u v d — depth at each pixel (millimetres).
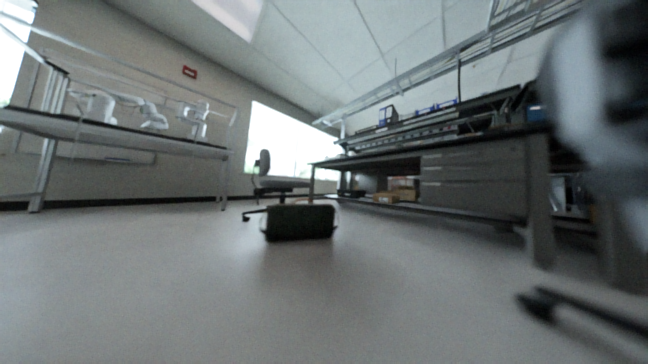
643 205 181
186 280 380
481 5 1162
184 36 1518
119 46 1305
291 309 306
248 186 2142
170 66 1543
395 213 1521
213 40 1548
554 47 289
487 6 1167
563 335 275
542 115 820
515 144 594
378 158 1064
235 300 323
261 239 675
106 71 1250
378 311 311
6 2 972
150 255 495
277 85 2218
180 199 1601
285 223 658
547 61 308
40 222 778
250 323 272
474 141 675
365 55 1648
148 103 1084
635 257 403
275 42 1541
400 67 1791
